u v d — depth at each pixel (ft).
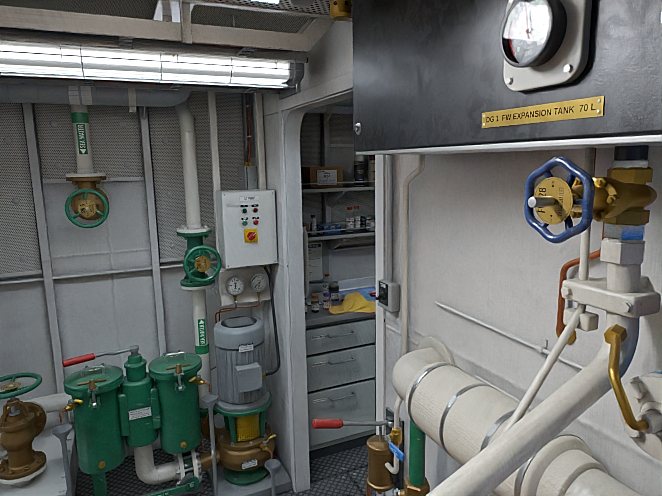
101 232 9.035
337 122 10.542
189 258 8.411
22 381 8.859
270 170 8.394
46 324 8.884
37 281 8.723
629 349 2.198
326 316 9.015
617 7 1.732
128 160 8.954
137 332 9.563
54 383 9.084
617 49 1.746
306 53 5.880
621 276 2.183
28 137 8.154
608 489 2.454
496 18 2.260
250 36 4.335
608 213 2.017
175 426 7.919
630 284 2.173
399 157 4.630
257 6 4.194
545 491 2.613
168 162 9.244
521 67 1.990
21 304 8.673
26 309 8.716
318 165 10.508
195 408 8.104
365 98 3.455
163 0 3.968
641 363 2.622
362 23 3.402
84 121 7.976
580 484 2.533
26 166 8.314
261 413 8.628
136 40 4.289
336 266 11.159
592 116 1.854
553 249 3.086
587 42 1.832
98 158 8.747
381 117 3.278
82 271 9.000
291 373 8.269
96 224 7.668
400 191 4.666
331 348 9.168
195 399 8.096
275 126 7.940
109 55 5.055
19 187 8.317
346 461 9.522
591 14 1.825
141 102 7.428
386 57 3.156
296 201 7.822
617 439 2.792
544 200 1.954
